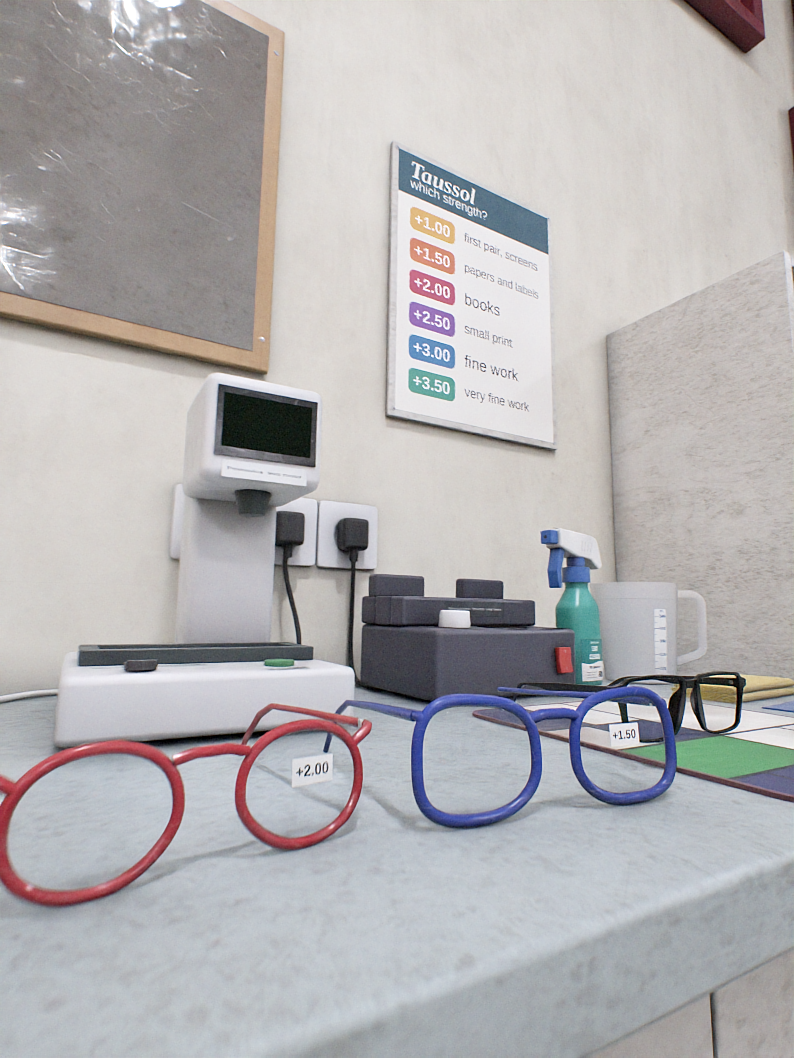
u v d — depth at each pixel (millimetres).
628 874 196
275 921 163
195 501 536
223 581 537
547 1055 150
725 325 875
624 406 1021
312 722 222
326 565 725
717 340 884
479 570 858
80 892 171
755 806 267
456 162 932
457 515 849
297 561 707
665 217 1217
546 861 205
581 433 1006
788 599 768
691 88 1334
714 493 867
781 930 207
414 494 815
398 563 789
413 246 854
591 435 1018
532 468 937
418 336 839
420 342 840
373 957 147
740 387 848
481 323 904
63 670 393
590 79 1141
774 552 788
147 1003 128
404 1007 132
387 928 160
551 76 1081
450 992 139
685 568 896
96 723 345
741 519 830
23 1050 114
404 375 818
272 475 477
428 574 811
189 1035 119
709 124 1356
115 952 147
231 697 383
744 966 194
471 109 964
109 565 610
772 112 1531
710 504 871
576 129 1100
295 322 754
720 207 1337
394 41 896
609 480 1028
